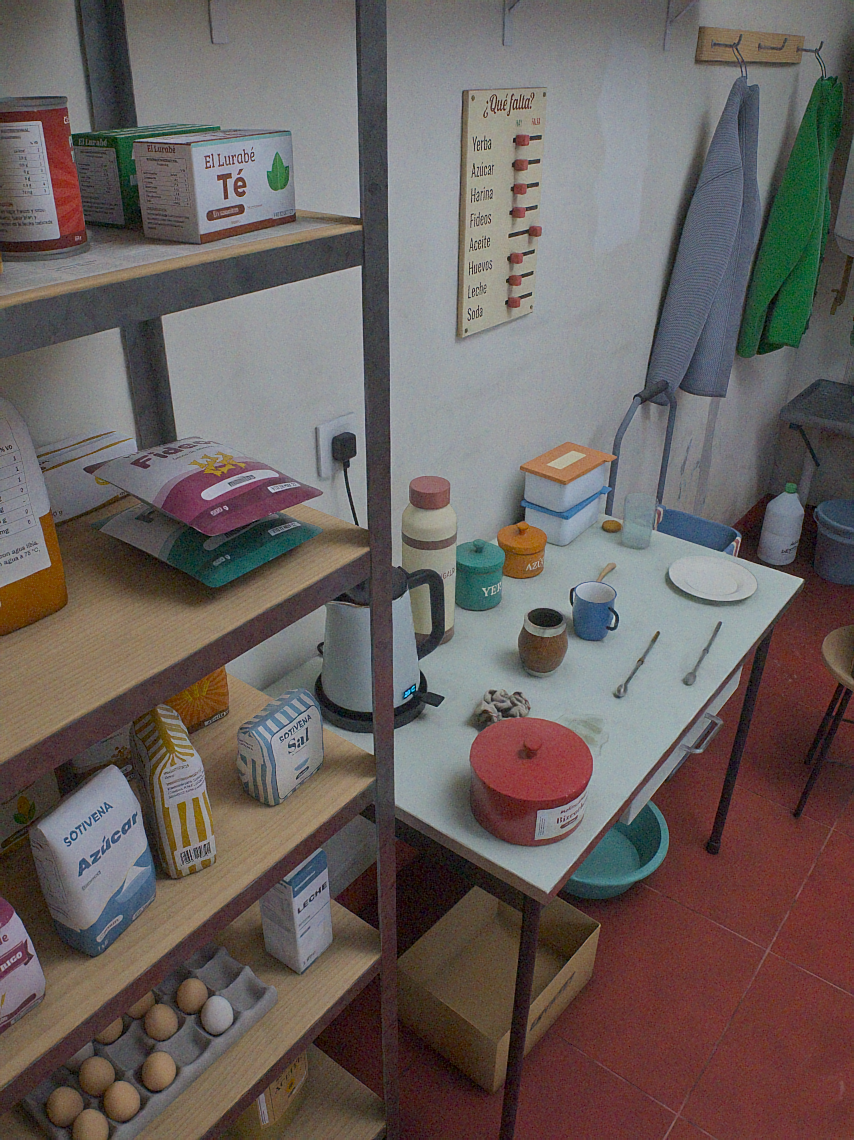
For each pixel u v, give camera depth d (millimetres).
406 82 1308
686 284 2162
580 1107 1631
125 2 938
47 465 951
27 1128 1053
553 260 1788
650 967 1890
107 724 733
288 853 1006
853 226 2693
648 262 2126
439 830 1219
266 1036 1166
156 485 851
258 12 1072
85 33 908
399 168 1357
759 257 2632
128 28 951
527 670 1522
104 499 1012
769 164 2548
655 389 2107
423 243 1458
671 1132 1589
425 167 1402
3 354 564
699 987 1847
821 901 2034
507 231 1609
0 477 743
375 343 844
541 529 1908
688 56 1963
